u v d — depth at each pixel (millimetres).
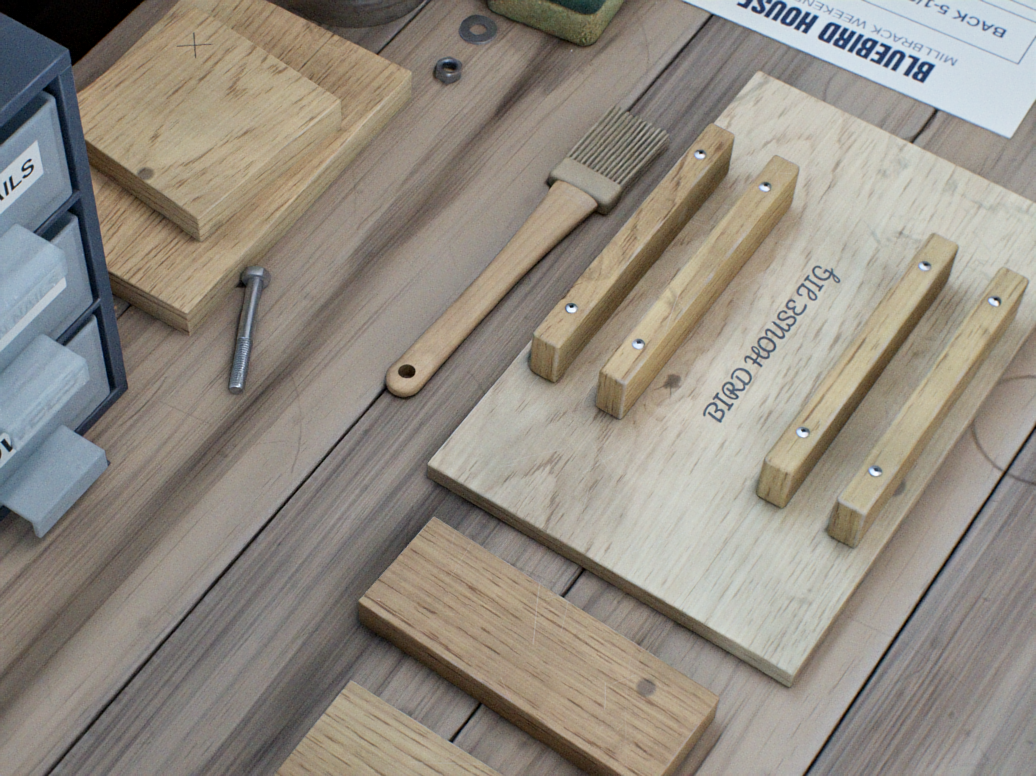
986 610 980
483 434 1021
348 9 1177
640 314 1060
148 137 1092
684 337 1047
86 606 983
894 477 976
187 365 1059
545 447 1017
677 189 1066
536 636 952
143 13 1194
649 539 988
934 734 945
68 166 914
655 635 974
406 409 1044
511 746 943
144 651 970
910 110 1151
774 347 1048
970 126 1144
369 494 1017
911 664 965
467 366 1058
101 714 953
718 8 1192
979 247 1083
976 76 1162
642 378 1018
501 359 1060
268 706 955
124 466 1026
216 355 1062
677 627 976
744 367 1042
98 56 1176
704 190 1088
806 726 948
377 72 1142
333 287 1086
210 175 1078
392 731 926
